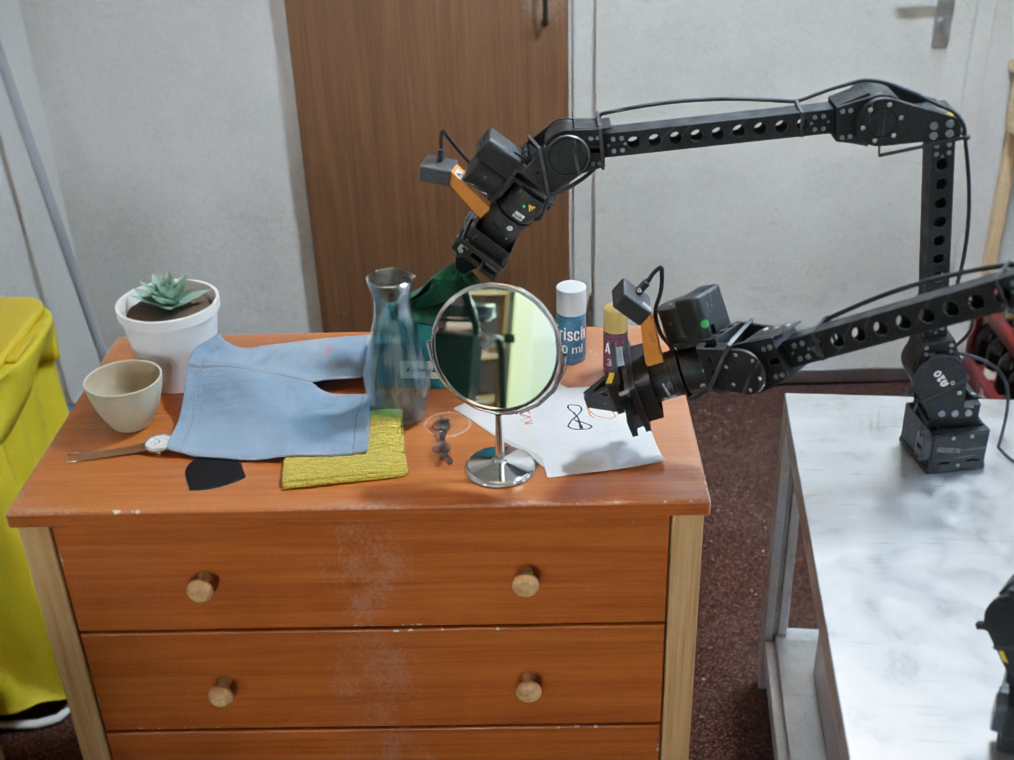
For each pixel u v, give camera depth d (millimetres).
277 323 3185
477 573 1487
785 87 2836
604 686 1578
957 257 3075
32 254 2828
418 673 1570
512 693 1585
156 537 1465
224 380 1610
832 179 2947
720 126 1530
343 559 1479
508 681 1575
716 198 2973
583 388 1652
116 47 2830
